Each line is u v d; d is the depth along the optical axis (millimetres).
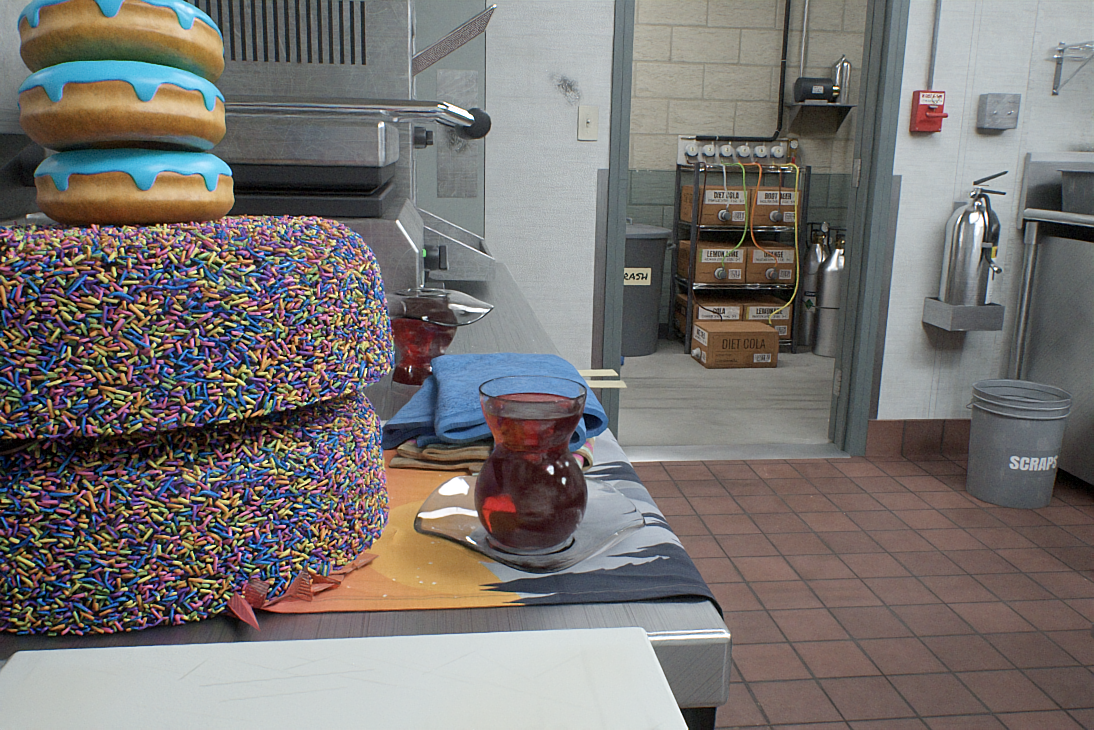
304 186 907
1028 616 2391
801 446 3714
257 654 364
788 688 2045
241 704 332
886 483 3334
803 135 5605
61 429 392
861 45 5529
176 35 457
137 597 410
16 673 348
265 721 322
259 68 1257
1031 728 1922
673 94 5462
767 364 5063
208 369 404
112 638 409
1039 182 3440
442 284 988
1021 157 3452
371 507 501
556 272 3344
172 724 320
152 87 436
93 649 365
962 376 3620
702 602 453
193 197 468
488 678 352
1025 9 3335
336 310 452
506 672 356
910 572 2627
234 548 427
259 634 415
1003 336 3604
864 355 3540
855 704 1991
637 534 523
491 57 3157
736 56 5456
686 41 5404
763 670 2114
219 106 476
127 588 409
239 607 422
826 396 4507
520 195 3269
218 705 331
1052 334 3387
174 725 319
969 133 3411
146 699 333
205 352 403
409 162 1307
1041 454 3070
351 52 1266
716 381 4750
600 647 375
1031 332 3506
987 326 3368
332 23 1255
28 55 455
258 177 882
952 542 2838
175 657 361
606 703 337
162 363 398
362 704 333
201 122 458
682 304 5549
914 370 3591
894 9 3269
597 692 344
